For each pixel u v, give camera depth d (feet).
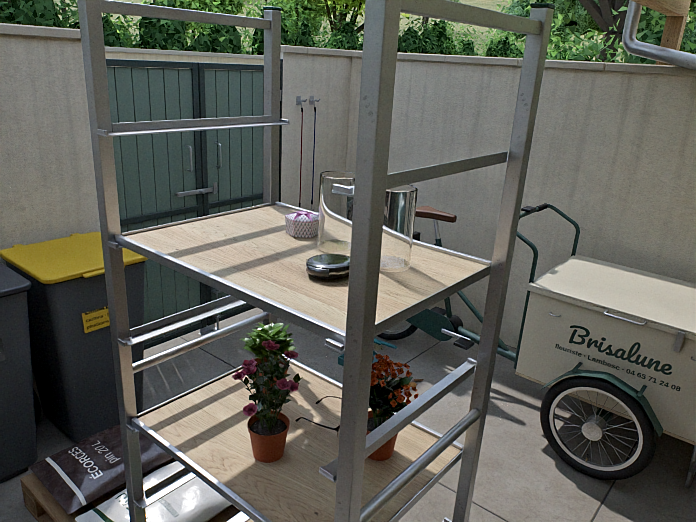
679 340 7.639
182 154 10.725
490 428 9.719
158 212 10.618
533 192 11.472
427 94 12.493
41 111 8.522
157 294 11.116
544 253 11.626
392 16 2.393
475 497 8.143
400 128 13.150
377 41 2.408
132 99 9.664
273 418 4.500
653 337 7.945
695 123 9.419
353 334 2.912
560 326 8.789
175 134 10.488
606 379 8.087
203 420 5.060
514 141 3.889
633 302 8.427
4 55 7.955
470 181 12.318
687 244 9.914
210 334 5.566
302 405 5.362
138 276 8.499
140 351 8.974
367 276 2.770
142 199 10.313
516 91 11.212
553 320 8.840
